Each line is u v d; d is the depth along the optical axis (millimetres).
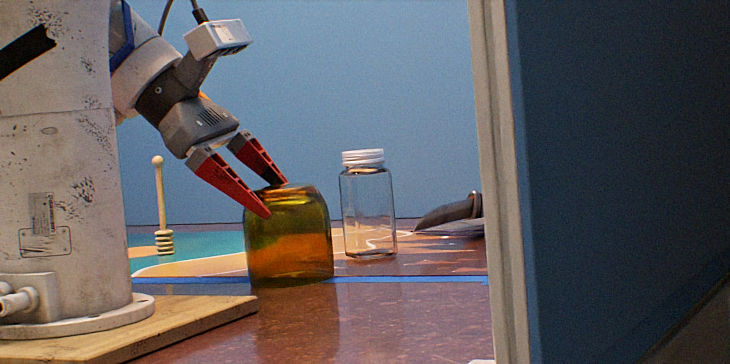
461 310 857
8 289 824
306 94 1534
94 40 837
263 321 878
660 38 845
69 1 816
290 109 1547
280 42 1542
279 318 885
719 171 1025
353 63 1498
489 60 589
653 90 820
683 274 883
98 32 841
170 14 1614
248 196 1008
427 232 1317
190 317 848
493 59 588
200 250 1327
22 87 812
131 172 1674
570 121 646
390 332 801
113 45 1027
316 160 1538
